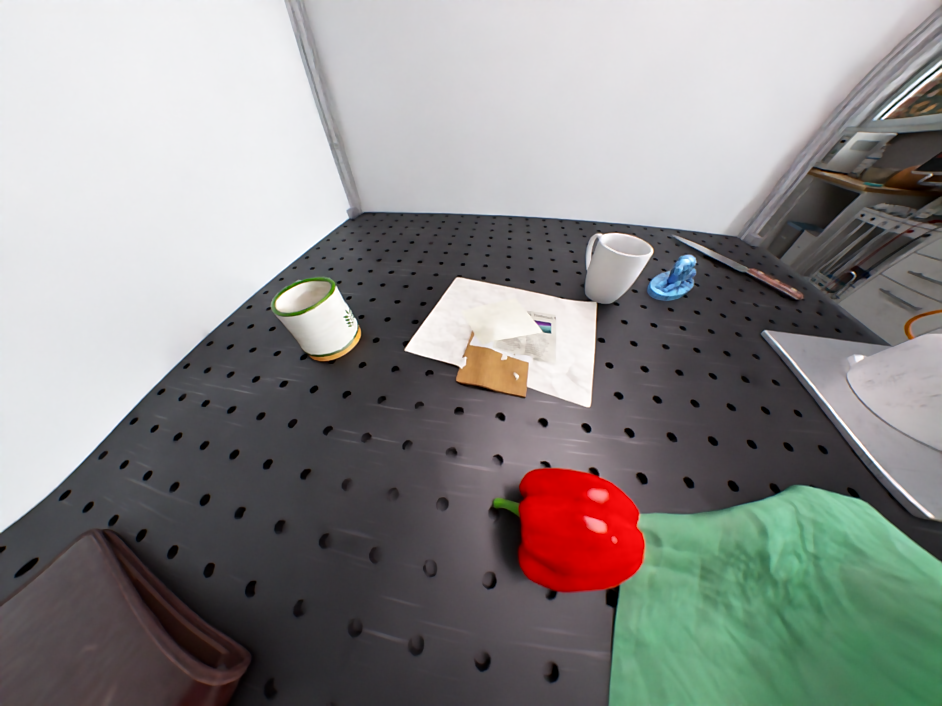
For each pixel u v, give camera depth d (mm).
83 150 203
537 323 376
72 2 187
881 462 201
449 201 699
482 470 234
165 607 150
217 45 299
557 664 141
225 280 396
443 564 184
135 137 241
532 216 695
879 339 344
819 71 350
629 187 591
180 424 266
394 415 276
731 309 397
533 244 570
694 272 421
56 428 207
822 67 346
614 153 540
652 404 277
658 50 387
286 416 275
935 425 203
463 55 446
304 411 280
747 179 514
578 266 497
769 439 239
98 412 242
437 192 683
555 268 492
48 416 201
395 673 139
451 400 288
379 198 720
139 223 265
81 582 146
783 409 263
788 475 212
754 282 459
